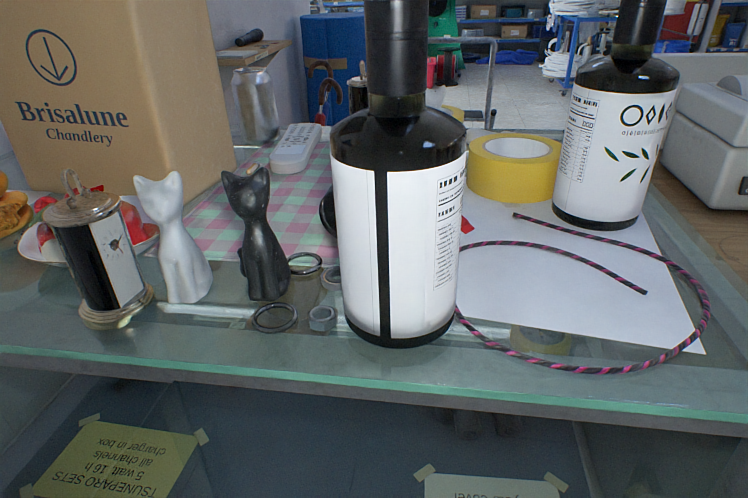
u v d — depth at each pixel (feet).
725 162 1.798
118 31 1.562
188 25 1.788
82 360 1.197
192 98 1.861
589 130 1.466
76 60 1.669
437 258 1.011
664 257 1.422
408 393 1.079
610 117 1.409
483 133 2.415
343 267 1.098
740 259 1.601
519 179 1.762
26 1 1.607
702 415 0.964
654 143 1.447
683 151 2.110
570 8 15.164
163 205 1.185
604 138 1.444
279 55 7.010
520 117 14.050
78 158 1.906
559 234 1.595
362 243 0.995
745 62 2.293
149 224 1.706
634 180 1.493
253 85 2.362
